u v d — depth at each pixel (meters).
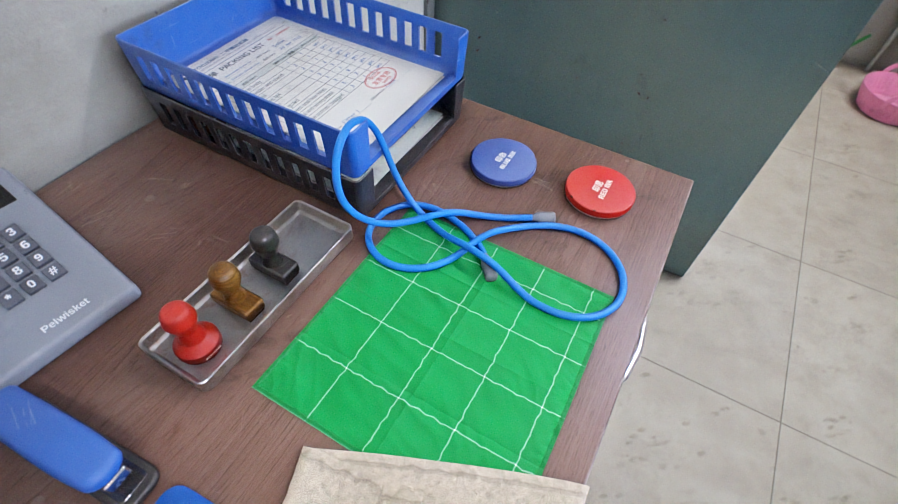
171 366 0.426
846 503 1.084
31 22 0.510
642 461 1.122
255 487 0.387
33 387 0.430
